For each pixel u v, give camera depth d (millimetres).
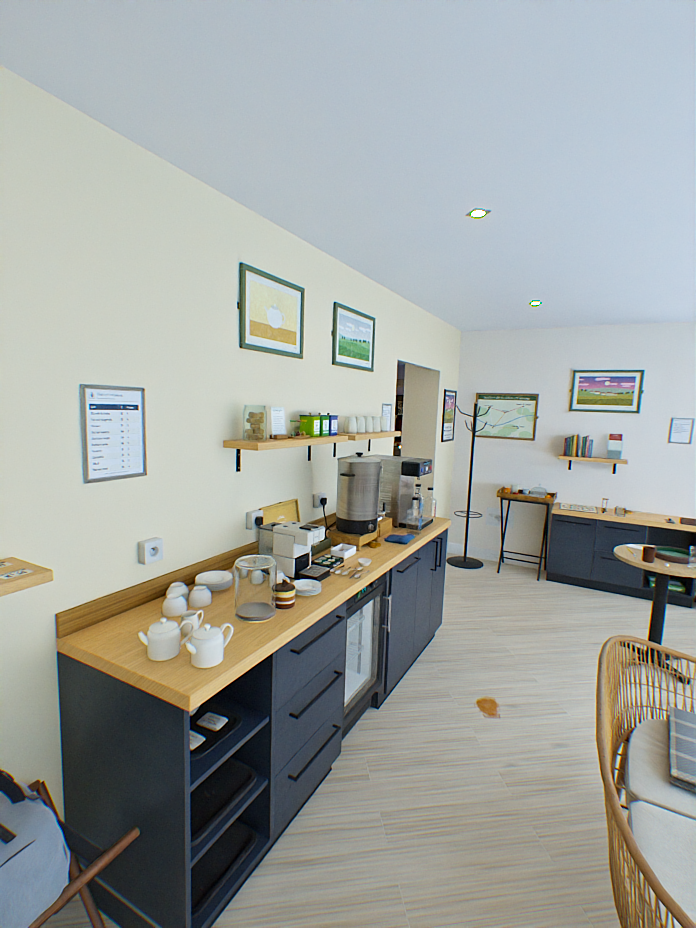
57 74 1273
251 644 1514
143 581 1794
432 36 1094
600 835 1892
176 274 1796
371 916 1562
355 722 2435
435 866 1739
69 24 1100
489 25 1058
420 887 1661
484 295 3533
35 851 1018
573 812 1995
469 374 5207
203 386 1968
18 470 1373
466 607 4010
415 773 2174
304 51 1155
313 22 1066
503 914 1583
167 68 1232
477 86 1257
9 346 1323
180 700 1258
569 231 2233
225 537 2171
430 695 2765
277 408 2279
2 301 1298
